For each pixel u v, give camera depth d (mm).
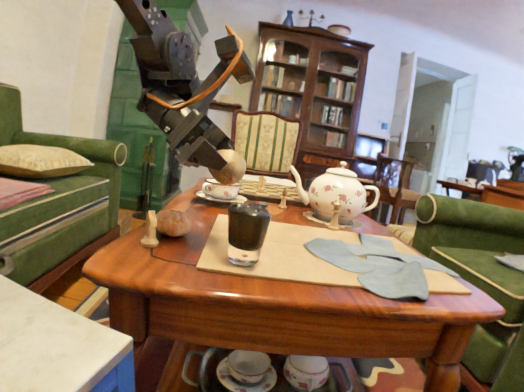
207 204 765
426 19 2843
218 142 469
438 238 1065
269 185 1196
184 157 396
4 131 1272
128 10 347
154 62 419
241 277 381
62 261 1021
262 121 1899
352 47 2829
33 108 1725
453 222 1044
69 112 2161
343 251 513
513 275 740
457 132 3451
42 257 884
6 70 1391
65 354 234
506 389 555
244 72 453
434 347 407
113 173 1427
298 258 470
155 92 437
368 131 3302
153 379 768
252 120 1895
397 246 620
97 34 2061
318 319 389
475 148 3367
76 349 244
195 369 642
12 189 804
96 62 2103
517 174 1673
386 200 2694
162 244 445
